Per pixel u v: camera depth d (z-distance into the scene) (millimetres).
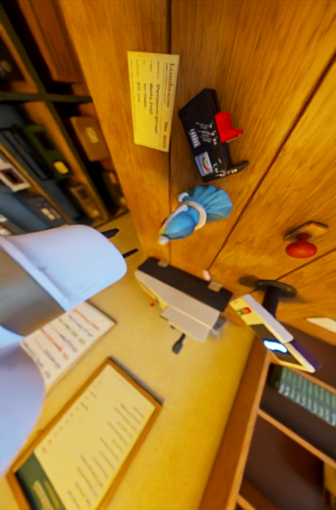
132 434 537
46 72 811
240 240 308
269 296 348
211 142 178
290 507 429
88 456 504
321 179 169
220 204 243
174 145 225
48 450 515
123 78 191
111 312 876
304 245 185
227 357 702
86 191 1285
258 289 422
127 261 1178
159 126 214
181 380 646
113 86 205
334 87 121
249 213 249
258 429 536
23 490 458
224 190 240
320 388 540
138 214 438
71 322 830
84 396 612
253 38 123
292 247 194
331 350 706
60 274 84
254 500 395
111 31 163
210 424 553
